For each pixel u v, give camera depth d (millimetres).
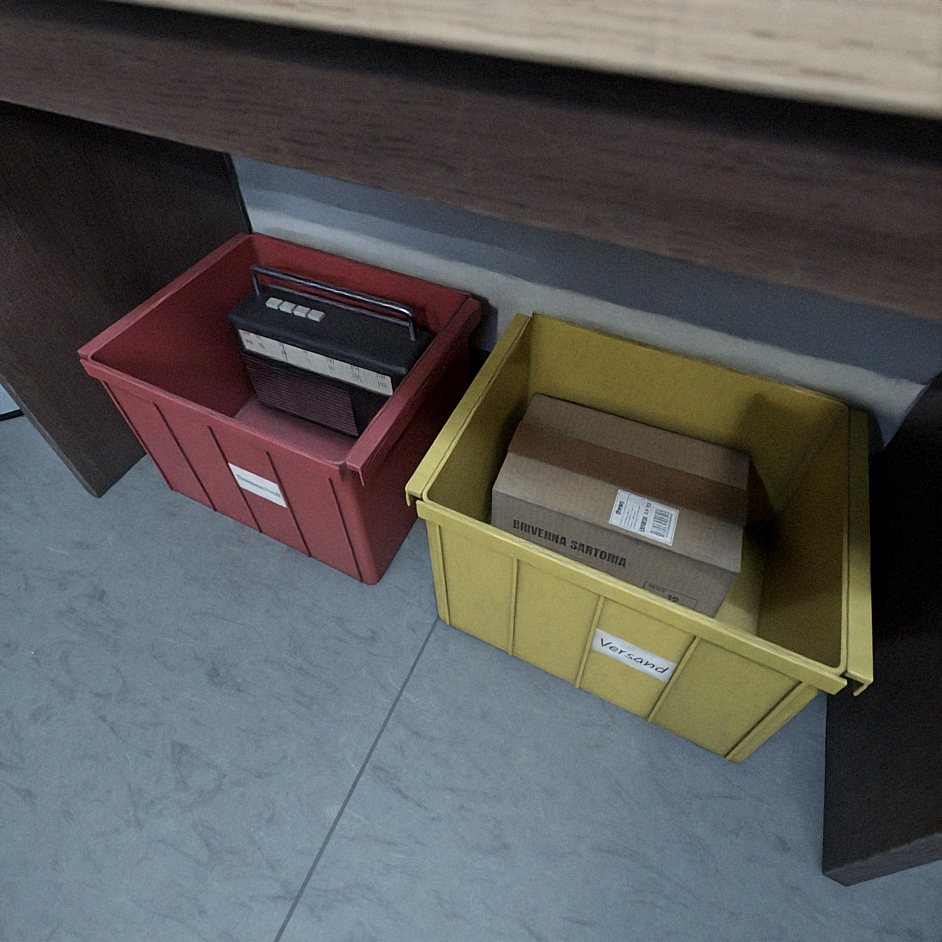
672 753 570
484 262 751
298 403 825
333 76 215
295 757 570
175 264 788
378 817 536
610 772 560
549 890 500
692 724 546
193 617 668
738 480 635
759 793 547
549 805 542
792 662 406
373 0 161
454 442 543
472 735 582
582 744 576
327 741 580
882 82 124
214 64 235
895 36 119
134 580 700
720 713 508
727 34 131
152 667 630
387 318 745
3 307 607
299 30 209
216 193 818
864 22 120
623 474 639
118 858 517
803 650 484
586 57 147
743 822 532
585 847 520
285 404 842
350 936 481
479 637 639
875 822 448
